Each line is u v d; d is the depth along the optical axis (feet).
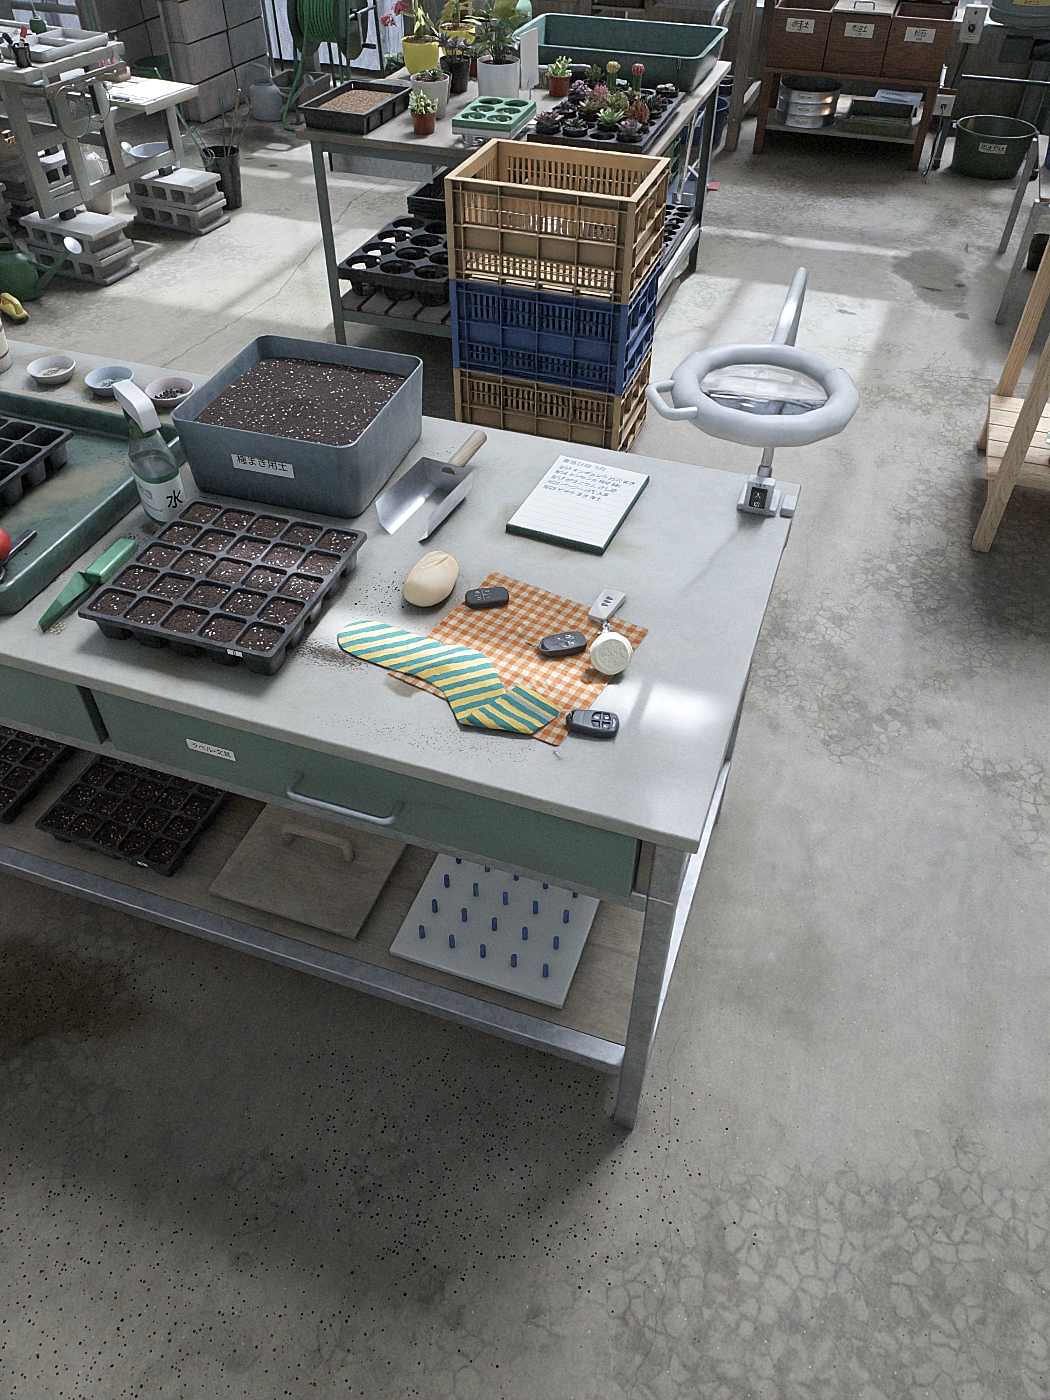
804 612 8.697
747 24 16.433
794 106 17.084
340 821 4.464
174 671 4.277
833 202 15.924
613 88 10.495
